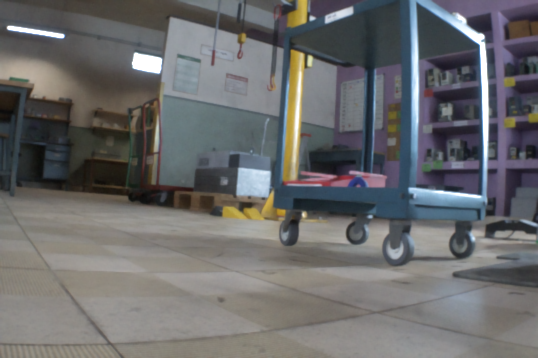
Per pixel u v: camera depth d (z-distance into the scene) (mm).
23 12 6974
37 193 4118
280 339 377
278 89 5718
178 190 3890
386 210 918
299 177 5911
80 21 7662
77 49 7659
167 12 7671
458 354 331
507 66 4120
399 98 5362
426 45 1176
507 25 4345
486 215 4296
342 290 624
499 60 4212
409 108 888
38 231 986
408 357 331
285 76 1244
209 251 981
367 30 1129
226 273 710
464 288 649
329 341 376
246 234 1546
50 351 274
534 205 3779
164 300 485
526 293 586
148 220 1839
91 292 474
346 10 1061
